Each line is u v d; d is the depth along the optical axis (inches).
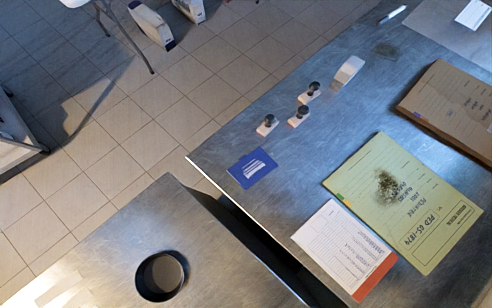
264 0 76.58
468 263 20.14
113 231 20.93
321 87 25.64
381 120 24.42
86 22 73.57
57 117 63.11
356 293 19.19
